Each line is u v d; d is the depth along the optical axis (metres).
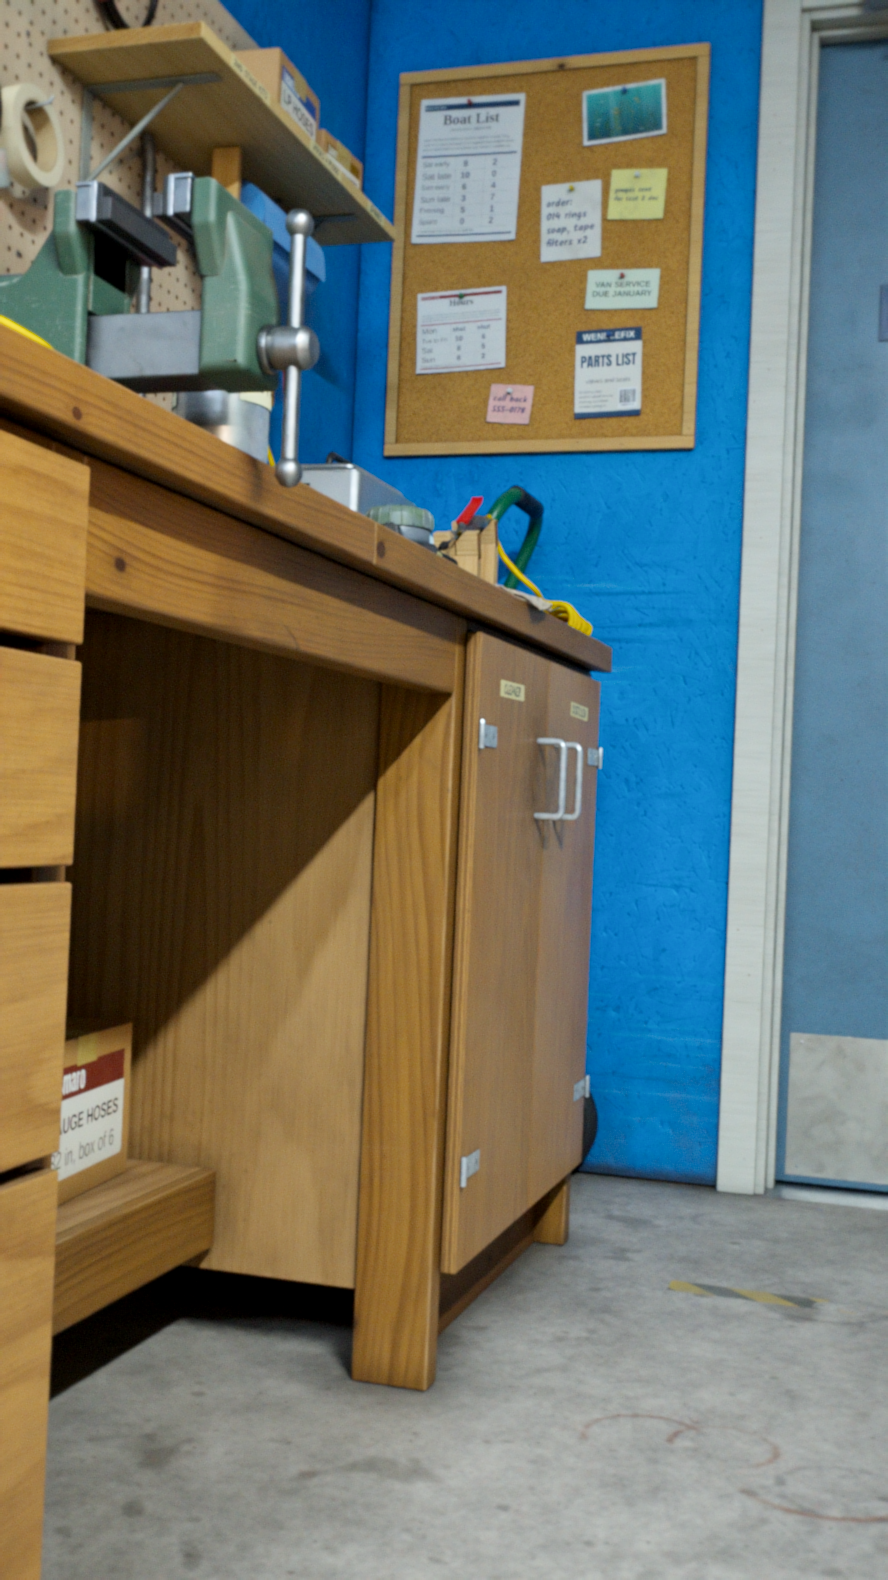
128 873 1.952
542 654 2.198
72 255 1.142
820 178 2.939
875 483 2.898
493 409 3.020
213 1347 1.936
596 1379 1.881
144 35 1.960
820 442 2.928
